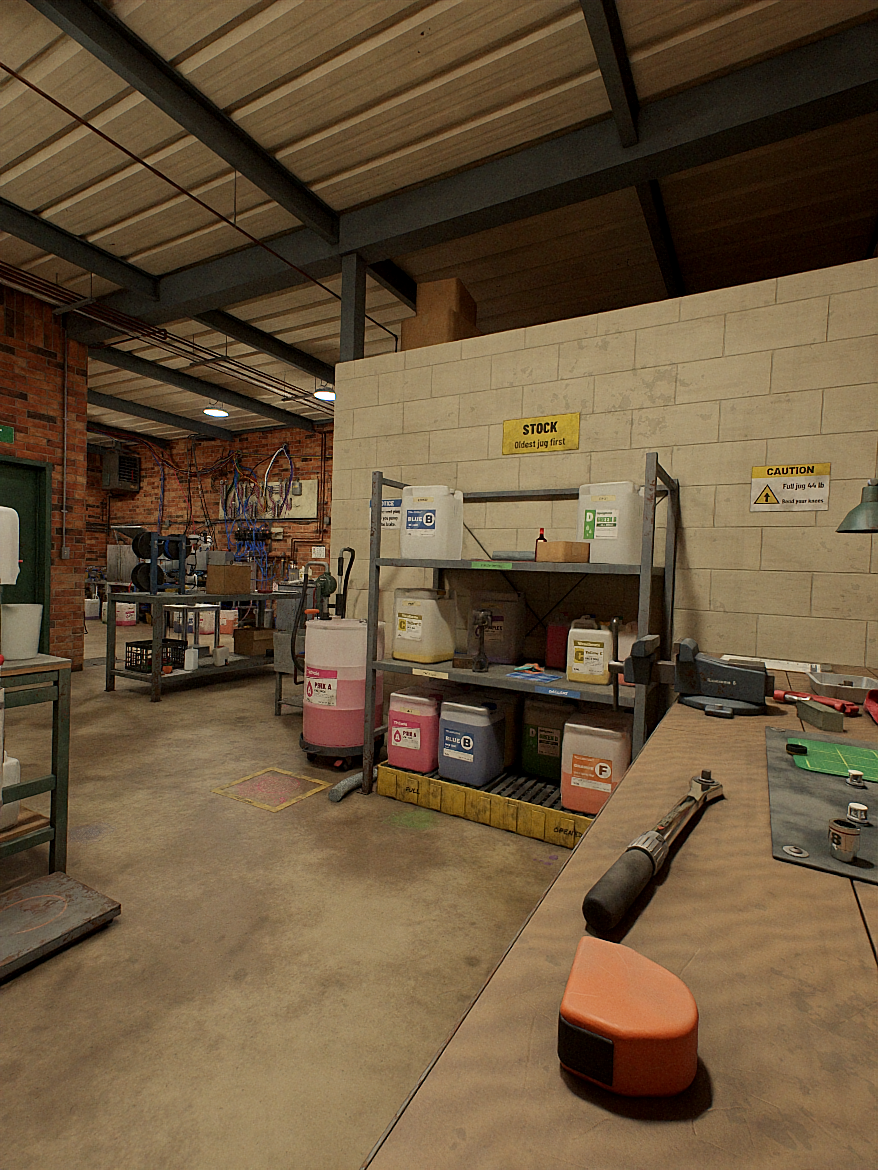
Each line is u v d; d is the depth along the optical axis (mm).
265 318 5480
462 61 2681
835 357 2471
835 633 2477
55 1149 1129
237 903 1931
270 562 9835
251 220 3912
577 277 4496
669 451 2804
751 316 2626
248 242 4179
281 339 5946
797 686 1474
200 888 2012
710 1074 314
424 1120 282
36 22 2557
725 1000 369
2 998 1499
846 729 1060
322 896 1986
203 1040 1384
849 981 392
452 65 2703
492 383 3274
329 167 3366
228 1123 1186
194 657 4998
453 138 3107
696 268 4316
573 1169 262
